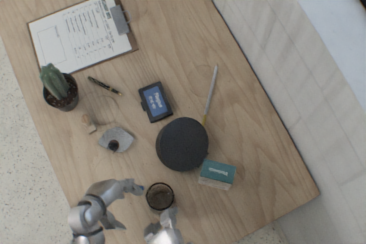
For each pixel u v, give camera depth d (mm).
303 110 1256
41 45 1489
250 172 1410
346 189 1206
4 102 2341
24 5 1528
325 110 1121
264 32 1262
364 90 945
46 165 2270
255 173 1409
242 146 1428
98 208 1052
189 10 1530
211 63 1487
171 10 1528
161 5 1532
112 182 1107
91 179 1396
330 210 1394
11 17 1517
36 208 2219
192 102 1457
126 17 1517
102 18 1514
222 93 1465
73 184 1392
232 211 1382
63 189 1387
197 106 1454
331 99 1062
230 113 1451
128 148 1420
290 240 2052
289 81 1257
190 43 1502
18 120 2320
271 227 2220
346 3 991
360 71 954
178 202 1385
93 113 1443
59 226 2202
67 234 2194
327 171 1283
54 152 1413
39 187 2244
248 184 1401
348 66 956
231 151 1423
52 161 1406
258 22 1268
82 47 1489
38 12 1522
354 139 1038
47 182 2250
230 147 1426
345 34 973
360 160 1053
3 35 1501
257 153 1423
